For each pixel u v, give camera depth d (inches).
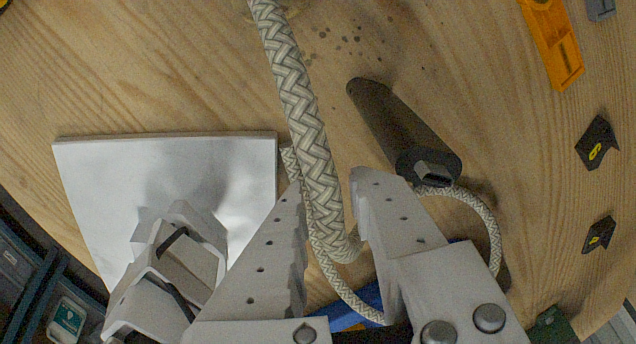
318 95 8.00
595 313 19.64
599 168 10.48
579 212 11.65
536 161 9.80
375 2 6.93
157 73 7.20
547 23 7.16
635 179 11.38
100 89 7.13
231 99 7.80
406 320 2.87
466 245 2.47
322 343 2.10
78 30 6.21
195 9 6.56
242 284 2.96
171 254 6.68
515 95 8.46
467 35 7.47
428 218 3.38
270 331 2.22
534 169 9.97
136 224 8.81
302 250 3.86
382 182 4.15
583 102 8.77
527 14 6.94
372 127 5.77
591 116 9.10
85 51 6.54
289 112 3.68
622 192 11.65
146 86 7.32
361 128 8.57
